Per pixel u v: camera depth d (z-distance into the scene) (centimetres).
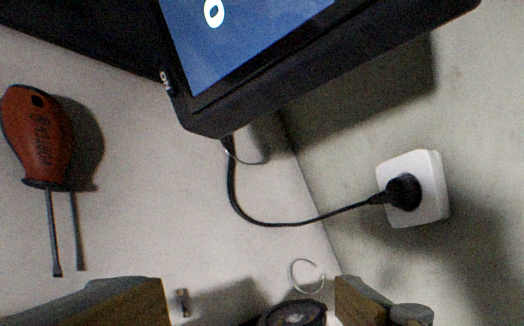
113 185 19.5
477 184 25.1
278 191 31.7
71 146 16.8
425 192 24.2
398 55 22.8
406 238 32.3
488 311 31.9
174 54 14.8
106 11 18.7
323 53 12.3
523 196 23.7
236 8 12.6
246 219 27.9
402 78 23.6
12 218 15.7
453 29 20.2
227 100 15.0
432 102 23.4
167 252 22.2
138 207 20.7
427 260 32.5
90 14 18.0
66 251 17.5
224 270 26.2
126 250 20.0
